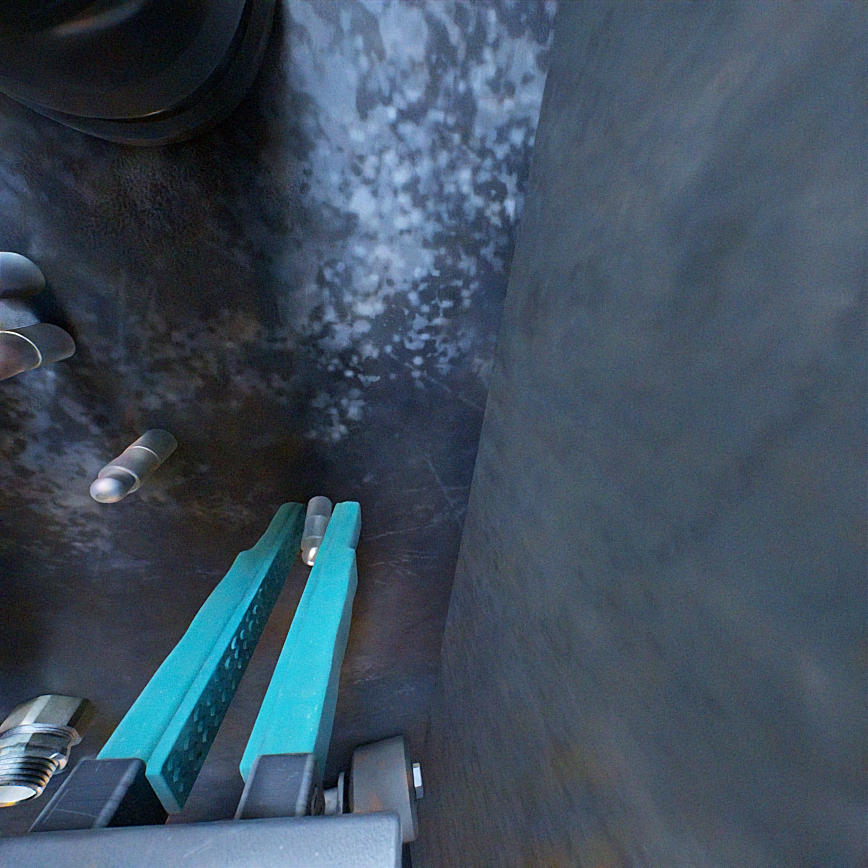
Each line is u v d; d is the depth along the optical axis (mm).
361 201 104
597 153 76
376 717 298
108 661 190
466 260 118
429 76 92
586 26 79
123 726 67
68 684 194
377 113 94
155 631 185
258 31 79
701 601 56
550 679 103
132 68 67
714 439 53
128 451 112
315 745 66
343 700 270
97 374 114
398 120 96
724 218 51
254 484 149
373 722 302
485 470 151
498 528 139
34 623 165
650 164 63
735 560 51
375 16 85
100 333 108
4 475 125
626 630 73
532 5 89
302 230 105
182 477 140
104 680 198
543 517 104
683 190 57
